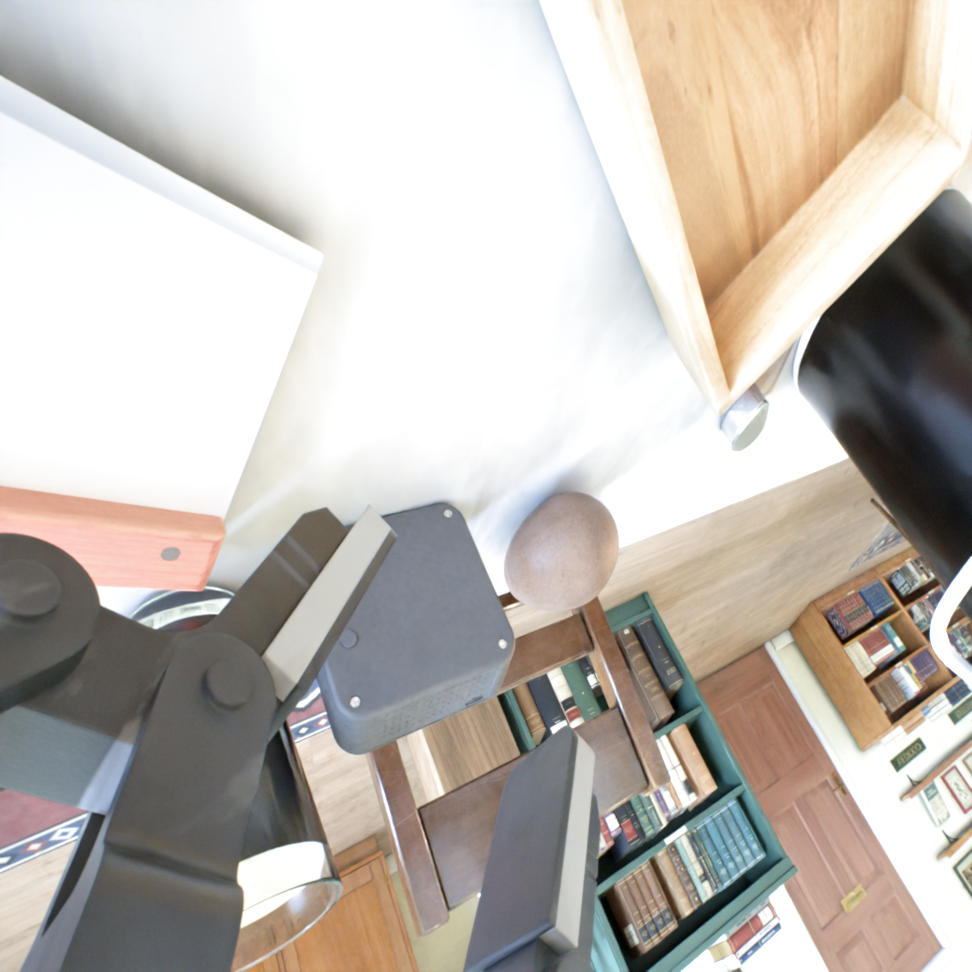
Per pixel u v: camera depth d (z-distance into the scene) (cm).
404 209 21.8
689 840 225.1
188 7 15.7
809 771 442.8
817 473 283.8
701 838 226.8
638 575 254.2
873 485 41.6
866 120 29.6
